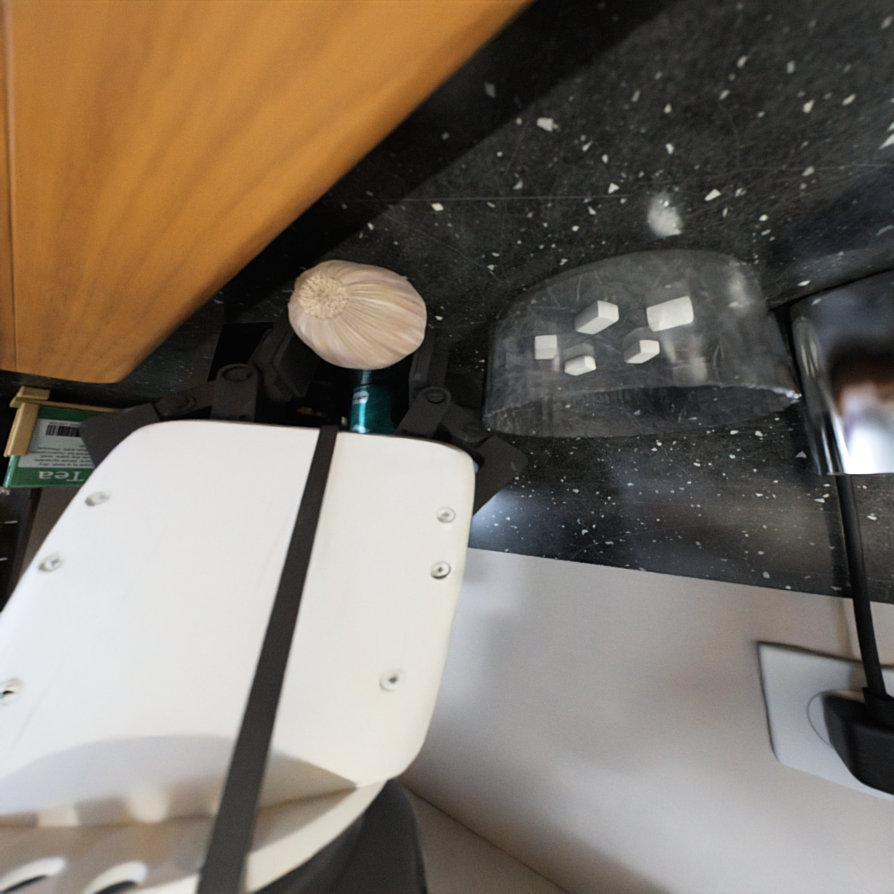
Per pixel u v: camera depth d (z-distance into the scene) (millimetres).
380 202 92
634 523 228
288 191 59
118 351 135
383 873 58
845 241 107
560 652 252
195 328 171
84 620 60
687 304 131
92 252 75
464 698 285
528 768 249
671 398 230
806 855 174
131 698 55
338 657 63
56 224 67
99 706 54
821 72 62
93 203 62
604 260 117
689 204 92
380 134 50
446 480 90
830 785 174
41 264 79
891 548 167
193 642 60
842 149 77
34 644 57
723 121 71
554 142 75
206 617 62
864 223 99
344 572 71
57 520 433
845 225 100
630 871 209
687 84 64
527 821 243
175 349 200
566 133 73
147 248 74
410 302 107
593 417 255
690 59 60
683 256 114
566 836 229
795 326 141
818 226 101
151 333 118
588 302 145
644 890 204
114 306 99
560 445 264
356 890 55
